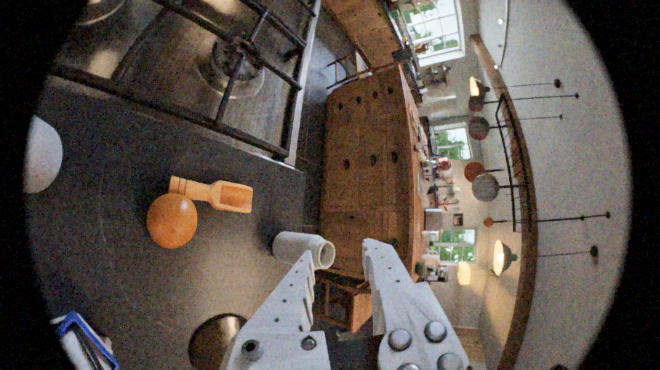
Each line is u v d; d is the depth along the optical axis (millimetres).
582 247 618
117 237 98
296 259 220
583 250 599
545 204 1341
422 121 5682
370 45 2781
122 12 76
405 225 1221
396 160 1340
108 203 94
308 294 78
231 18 220
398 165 1326
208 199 166
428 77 3919
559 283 861
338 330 1864
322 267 210
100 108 80
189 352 129
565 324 570
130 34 98
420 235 1429
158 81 148
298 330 51
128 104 122
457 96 4330
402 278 67
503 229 3008
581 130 587
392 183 1334
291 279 78
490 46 1939
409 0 2036
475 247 4725
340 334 1806
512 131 1891
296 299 64
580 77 419
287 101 341
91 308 61
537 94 1147
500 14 1150
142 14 100
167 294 130
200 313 154
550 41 580
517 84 1553
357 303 1365
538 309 1126
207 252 176
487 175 1084
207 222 180
